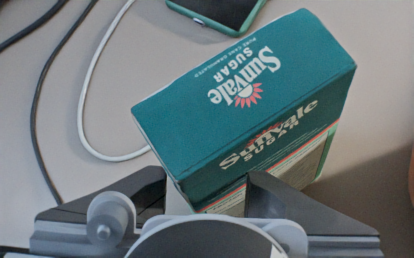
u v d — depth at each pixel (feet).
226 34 1.414
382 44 1.374
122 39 1.458
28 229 1.298
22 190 1.336
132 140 1.353
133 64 1.427
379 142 1.284
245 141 0.720
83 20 1.494
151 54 1.432
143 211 0.765
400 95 1.320
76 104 1.404
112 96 1.401
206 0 1.435
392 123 1.297
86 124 1.381
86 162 1.345
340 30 1.400
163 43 1.440
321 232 0.621
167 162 0.715
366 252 0.588
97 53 1.438
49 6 1.526
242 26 1.397
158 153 0.722
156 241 0.488
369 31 1.391
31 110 1.400
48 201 1.319
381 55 1.363
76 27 1.482
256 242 0.485
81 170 1.339
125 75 1.418
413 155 1.015
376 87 1.334
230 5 1.422
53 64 1.455
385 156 1.270
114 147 1.351
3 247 0.585
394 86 1.330
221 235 0.476
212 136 0.721
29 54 1.475
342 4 1.427
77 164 1.346
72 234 0.598
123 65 1.429
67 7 1.517
